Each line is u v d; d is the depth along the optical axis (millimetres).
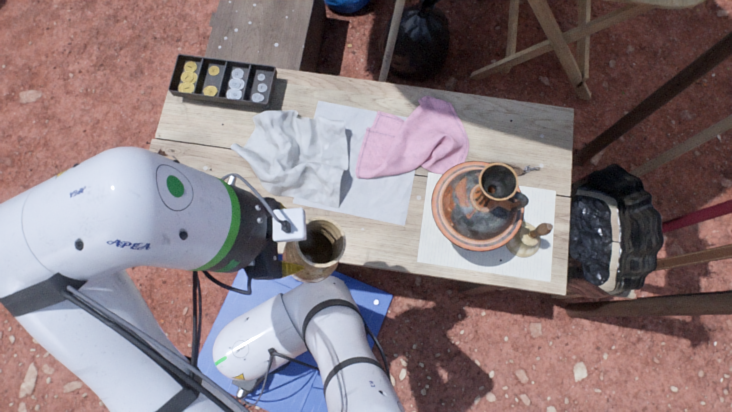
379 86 1131
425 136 1073
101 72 2026
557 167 1082
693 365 1734
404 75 1935
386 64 1652
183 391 496
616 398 1709
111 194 359
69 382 1715
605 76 2022
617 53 2051
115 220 363
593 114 1981
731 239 1849
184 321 1774
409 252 1034
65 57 2044
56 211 375
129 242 377
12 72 2027
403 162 1065
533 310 1782
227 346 926
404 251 1034
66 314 430
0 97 1999
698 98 1999
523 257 1028
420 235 1043
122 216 363
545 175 1077
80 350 444
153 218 378
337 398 654
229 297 1195
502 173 763
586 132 1962
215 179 472
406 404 1704
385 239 1041
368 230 1046
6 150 1940
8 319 1774
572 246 1338
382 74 1697
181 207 403
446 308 1787
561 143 1096
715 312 1012
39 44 2061
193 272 563
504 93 2004
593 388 1717
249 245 500
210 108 1117
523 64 2040
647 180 1912
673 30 2078
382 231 1045
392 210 1056
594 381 1723
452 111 1110
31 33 2075
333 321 833
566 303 1784
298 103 1120
